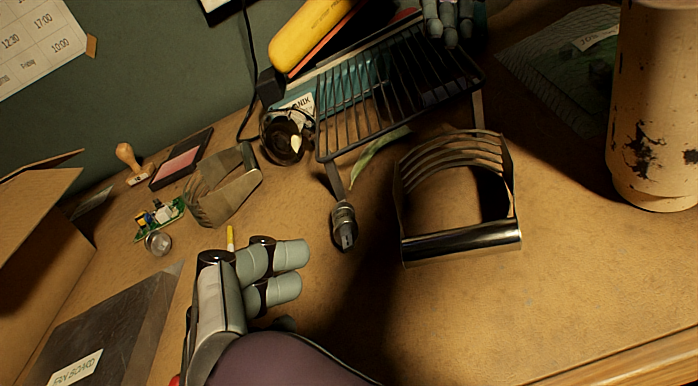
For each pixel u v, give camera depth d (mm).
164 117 804
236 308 100
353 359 286
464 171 380
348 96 566
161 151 834
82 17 687
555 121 375
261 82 557
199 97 790
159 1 687
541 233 294
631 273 246
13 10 668
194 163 671
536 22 532
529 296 263
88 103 771
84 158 834
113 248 593
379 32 578
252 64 766
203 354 80
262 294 171
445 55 549
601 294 244
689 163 230
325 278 357
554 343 236
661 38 204
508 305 265
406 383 257
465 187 364
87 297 520
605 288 246
